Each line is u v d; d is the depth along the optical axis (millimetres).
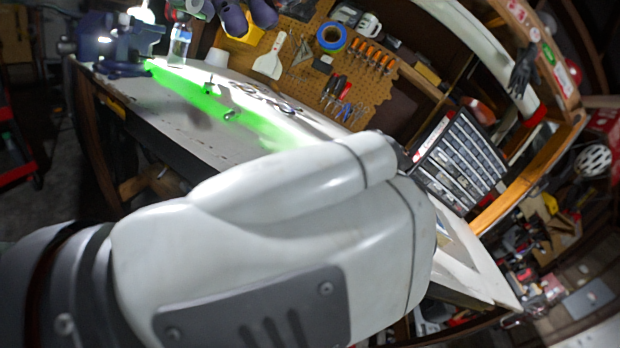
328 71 627
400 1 509
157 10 746
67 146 604
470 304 222
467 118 495
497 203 604
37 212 297
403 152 673
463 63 571
